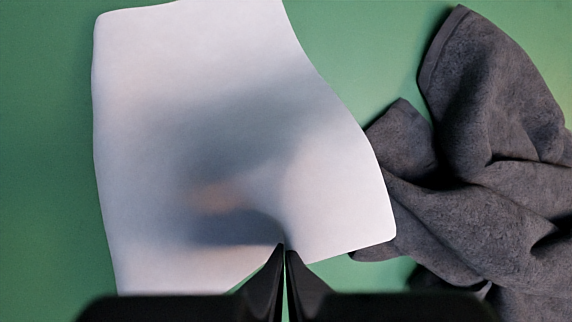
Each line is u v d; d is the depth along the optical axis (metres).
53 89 0.214
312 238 0.125
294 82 0.188
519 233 0.191
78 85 0.215
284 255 0.131
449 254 0.240
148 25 0.204
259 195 0.135
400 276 0.277
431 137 0.247
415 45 0.237
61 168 0.225
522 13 0.242
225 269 0.165
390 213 0.135
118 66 0.194
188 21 0.212
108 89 0.192
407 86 0.243
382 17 0.230
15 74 0.210
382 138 0.236
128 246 0.176
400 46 0.236
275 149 0.140
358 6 0.227
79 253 0.239
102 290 0.247
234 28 0.215
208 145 0.158
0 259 0.233
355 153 0.139
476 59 0.214
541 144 0.246
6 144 0.218
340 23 0.228
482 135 0.205
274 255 0.118
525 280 0.193
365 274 0.272
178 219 0.159
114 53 0.194
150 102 0.191
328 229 0.126
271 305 0.074
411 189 0.200
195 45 0.210
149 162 0.170
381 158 0.239
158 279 0.174
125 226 0.175
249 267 0.164
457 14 0.220
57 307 0.245
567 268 0.194
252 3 0.216
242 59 0.210
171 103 0.192
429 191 0.200
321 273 0.267
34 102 0.214
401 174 0.239
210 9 0.214
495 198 0.198
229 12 0.215
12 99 0.212
